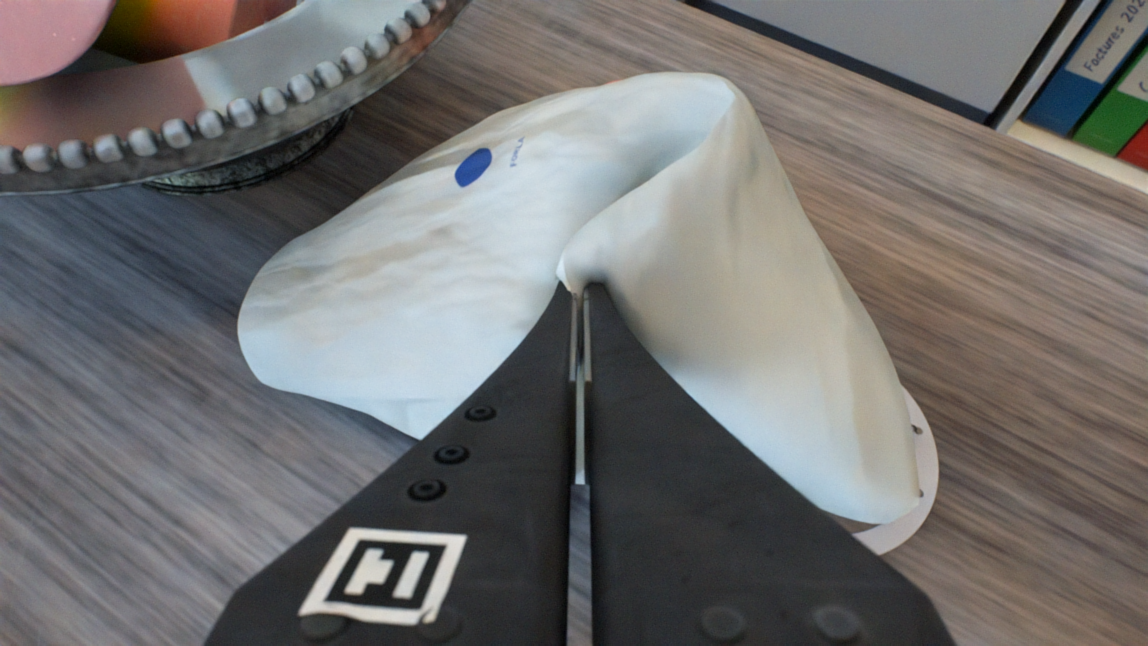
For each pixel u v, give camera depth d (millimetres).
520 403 120
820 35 1339
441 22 236
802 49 1448
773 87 352
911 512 238
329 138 325
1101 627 232
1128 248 308
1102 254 306
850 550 86
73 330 276
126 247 296
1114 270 302
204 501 245
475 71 352
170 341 275
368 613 76
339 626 74
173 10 273
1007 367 278
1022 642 229
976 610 233
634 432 111
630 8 379
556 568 85
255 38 224
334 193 312
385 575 81
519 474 100
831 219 312
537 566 83
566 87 348
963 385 274
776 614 76
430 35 234
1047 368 278
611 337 147
